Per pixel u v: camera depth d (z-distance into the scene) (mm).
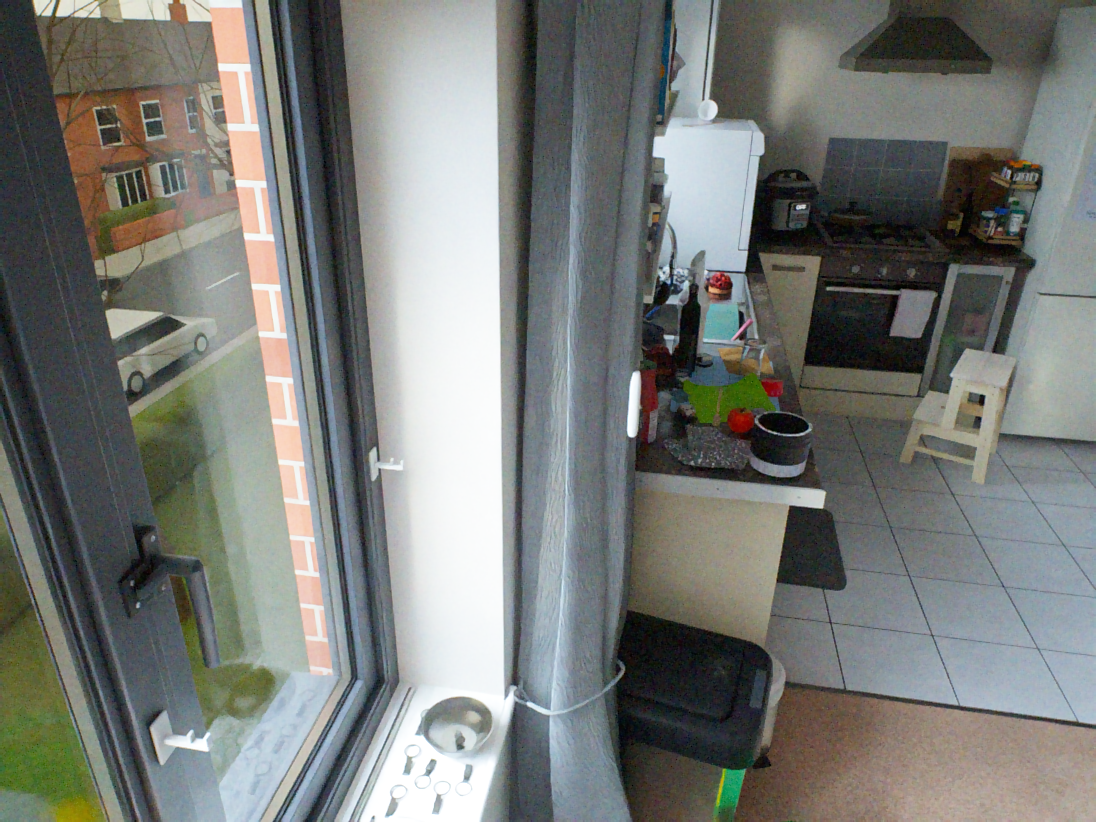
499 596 1338
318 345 1073
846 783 2154
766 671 1680
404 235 1094
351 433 1180
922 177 4250
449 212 1068
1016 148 4118
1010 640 2679
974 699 2436
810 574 2979
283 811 1100
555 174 1120
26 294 546
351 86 1020
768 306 3038
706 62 3701
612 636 1514
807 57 4113
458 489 1259
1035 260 3770
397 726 1359
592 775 1499
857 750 2255
